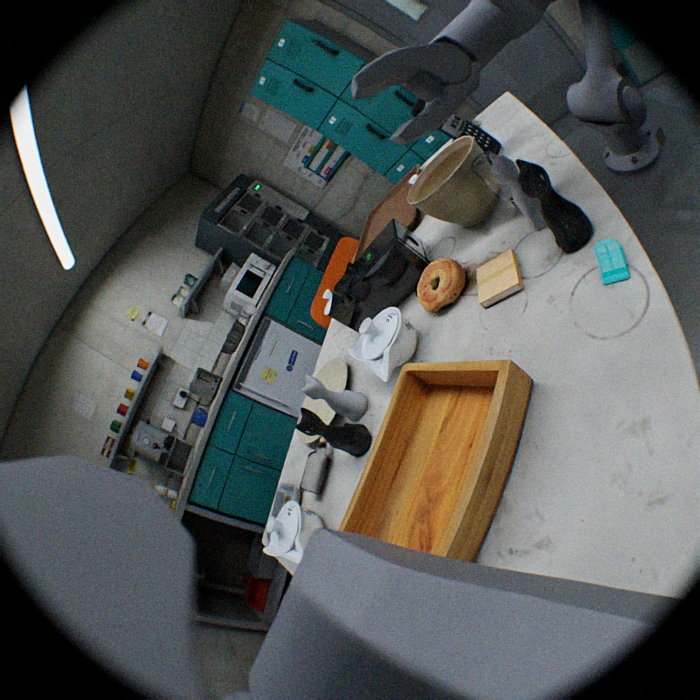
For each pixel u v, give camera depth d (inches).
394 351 15.52
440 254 19.73
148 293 77.26
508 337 11.39
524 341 10.54
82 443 52.80
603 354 7.23
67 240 46.72
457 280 15.07
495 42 6.82
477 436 9.99
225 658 29.17
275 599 48.60
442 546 6.97
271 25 46.41
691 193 6.21
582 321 8.42
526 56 41.41
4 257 26.53
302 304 80.78
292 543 13.39
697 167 5.70
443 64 7.40
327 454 19.89
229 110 72.64
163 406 70.76
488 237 15.63
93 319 64.19
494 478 7.83
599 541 4.65
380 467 12.21
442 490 9.97
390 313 16.76
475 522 7.35
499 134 19.82
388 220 34.39
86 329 62.12
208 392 66.46
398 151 63.70
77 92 22.64
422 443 12.28
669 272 7.22
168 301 80.73
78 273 58.71
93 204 50.45
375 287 20.31
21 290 35.51
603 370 7.04
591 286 8.51
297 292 81.10
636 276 6.81
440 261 16.73
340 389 22.91
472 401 11.07
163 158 71.71
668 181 7.46
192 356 80.48
